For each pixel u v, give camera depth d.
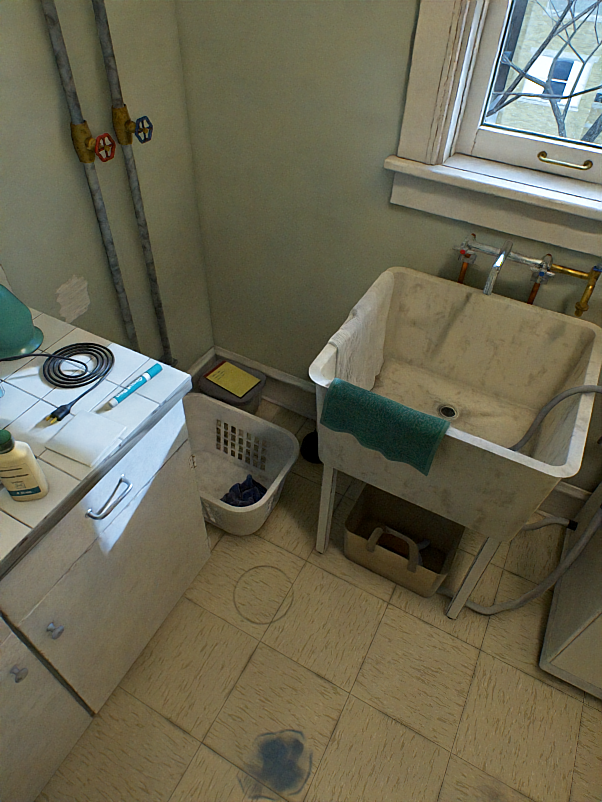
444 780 1.407
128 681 1.550
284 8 1.331
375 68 1.317
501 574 1.821
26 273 1.345
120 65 1.372
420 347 1.683
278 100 1.488
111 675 1.396
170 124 1.608
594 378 1.257
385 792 1.385
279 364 2.196
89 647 1.241
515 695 1.557
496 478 1.161
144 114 1.503
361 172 1.504
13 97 1.156
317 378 1.227
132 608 1.365
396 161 1.392
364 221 1.596
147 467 1.185
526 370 1.553
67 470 0.976
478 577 1.484
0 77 1.117
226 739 1.457
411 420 1.137
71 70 1.255
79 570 1.092
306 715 1.503
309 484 2.056
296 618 1.694
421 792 1.388
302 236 1.739
